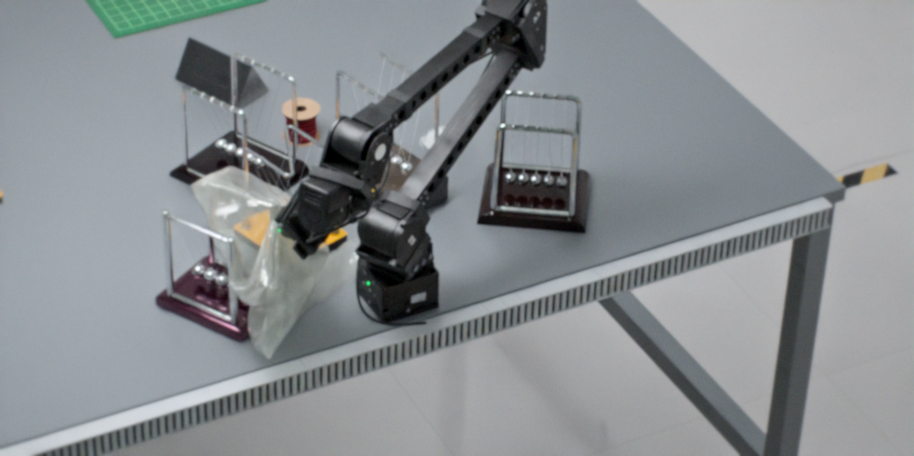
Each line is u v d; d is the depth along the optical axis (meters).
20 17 4.345
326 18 4.369
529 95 3.855
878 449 4.732
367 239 3.577
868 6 6.129
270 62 4.242
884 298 5.132
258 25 4.343
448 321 3.665
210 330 3.625
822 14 6.088
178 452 4.665
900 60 5.920
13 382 3.511
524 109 4.143
